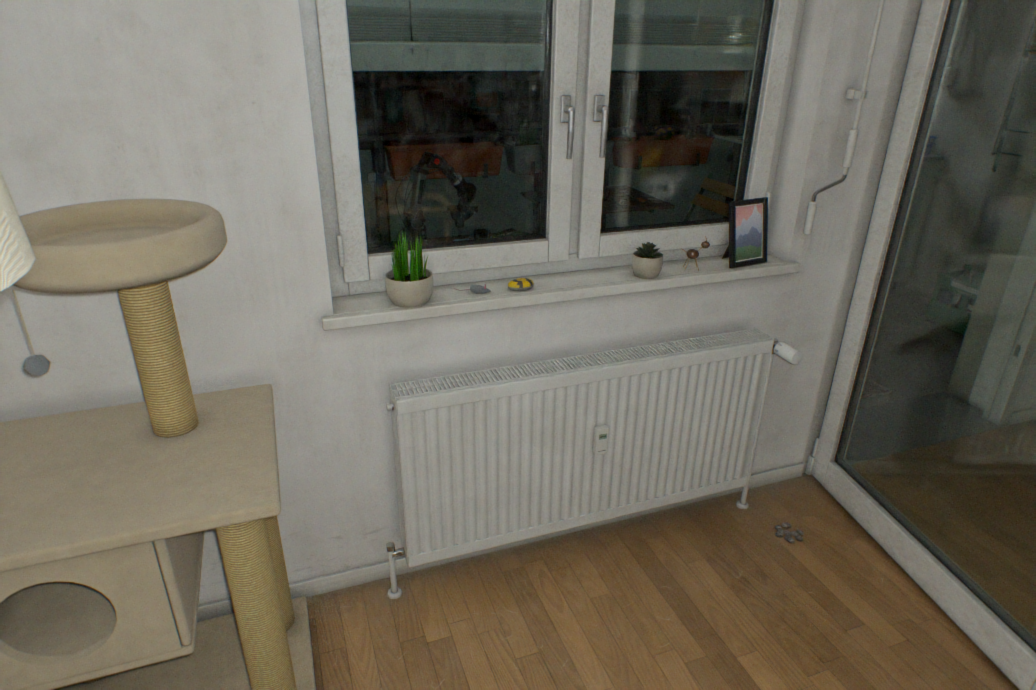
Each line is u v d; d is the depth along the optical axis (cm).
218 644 177.6
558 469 195.6
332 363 171.9
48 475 128.9
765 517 233.4
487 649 181.6
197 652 175.2
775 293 215.3
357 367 174.8
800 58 195.8
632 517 232.0
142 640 126.0
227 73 138.3
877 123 202.3
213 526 119.5
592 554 215.5
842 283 224.0
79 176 136.5
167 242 111.9
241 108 141.7
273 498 123.5
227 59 137.3
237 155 145.1
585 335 195.9
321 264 160.8
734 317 213.3
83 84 130.6
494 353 187.6
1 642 118.0
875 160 207.8
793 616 193.5
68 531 114.6
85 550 112.9
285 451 177.2
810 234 210.5
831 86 191.2
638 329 201.8
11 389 147.9
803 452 252.1
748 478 233.2
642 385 194.5
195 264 117.4
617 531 225.7
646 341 204.7
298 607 189.4
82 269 105.9
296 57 141.5
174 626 127.2
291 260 157.9
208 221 121.3
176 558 127.0
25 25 124.1
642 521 230.5
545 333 190.8
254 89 141.2
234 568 129.2
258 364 165.2
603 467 202.1
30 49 125.7
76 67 129.2
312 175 152.0
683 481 216.8
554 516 202.7
